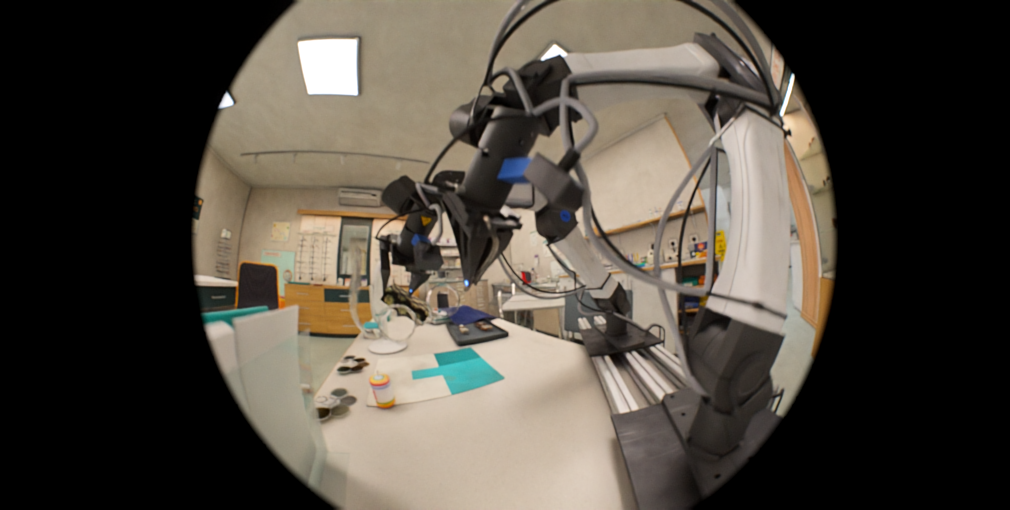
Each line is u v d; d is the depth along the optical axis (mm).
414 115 1434
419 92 1181
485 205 188
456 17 596
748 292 52
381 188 2718
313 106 776
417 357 414
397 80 983
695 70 74
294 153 1106
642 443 83
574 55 124
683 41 489
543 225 403
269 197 1313
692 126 1424
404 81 1018
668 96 120
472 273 206
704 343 78
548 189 120
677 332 107
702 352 75
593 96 144
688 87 68
